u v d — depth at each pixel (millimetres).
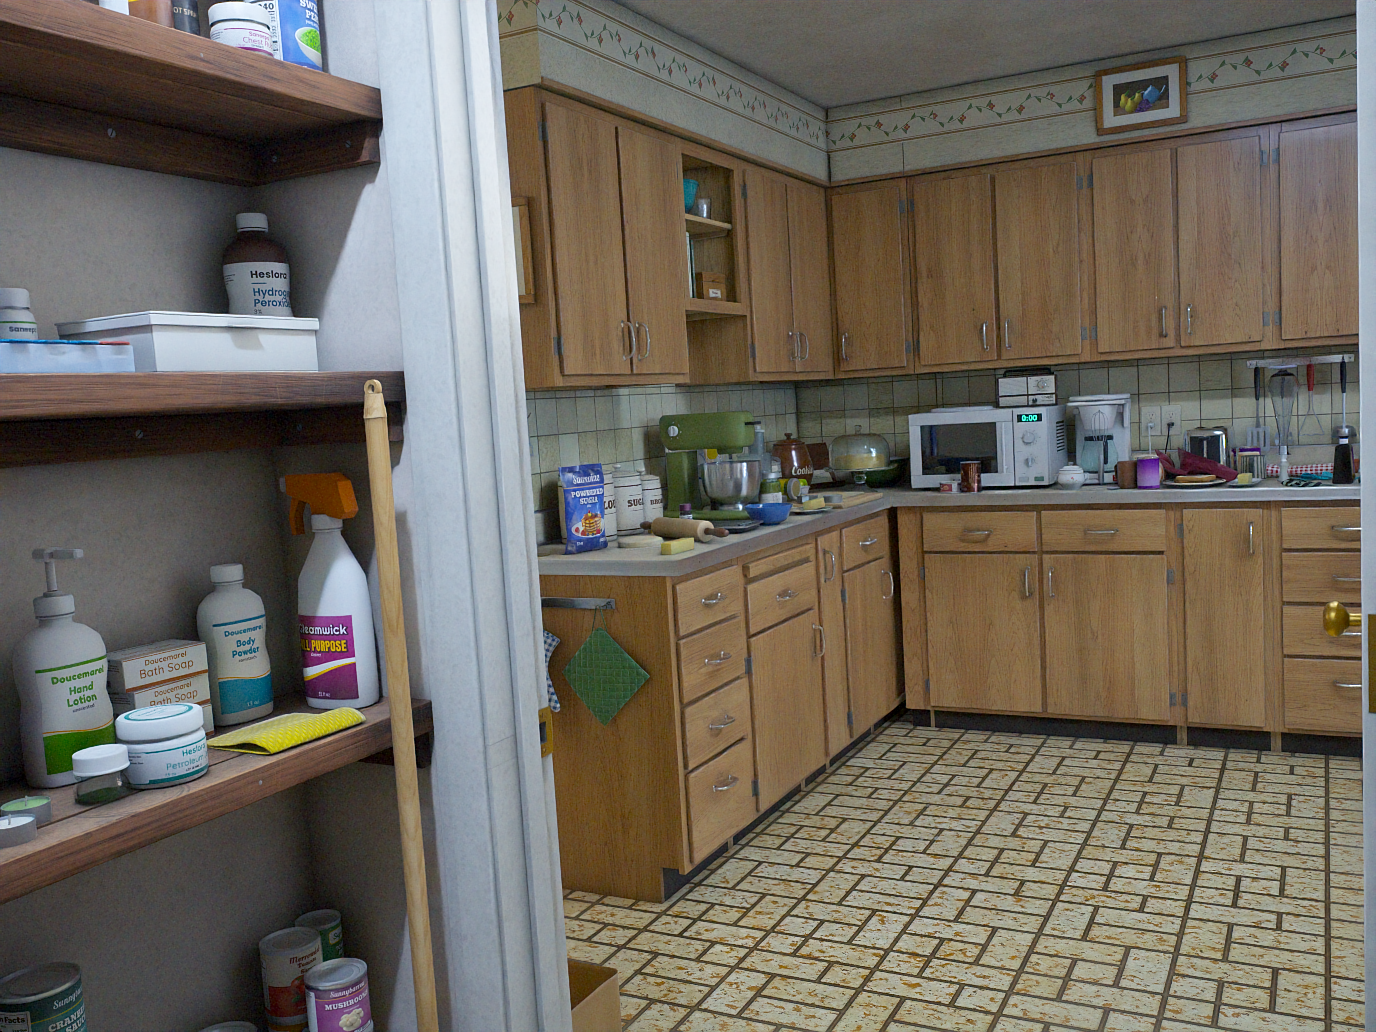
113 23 1038
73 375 1001
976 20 3781
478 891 1389
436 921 1439
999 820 3650
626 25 3449
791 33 3798
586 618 3195
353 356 1399
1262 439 4487
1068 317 4491
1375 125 1021
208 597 1332
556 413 3688
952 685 4550
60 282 1229
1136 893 3075
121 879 1285
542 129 3112
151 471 1322
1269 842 3353
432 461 1346
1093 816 3636
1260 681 4057
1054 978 2663
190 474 1368
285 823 1487
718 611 3294
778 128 4406
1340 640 3933
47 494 1215
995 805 3783
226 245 1416
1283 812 3573
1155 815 3612
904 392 5131
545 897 1447
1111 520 4219
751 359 4241
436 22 1301
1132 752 4232
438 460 1344
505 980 1400
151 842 1064
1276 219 4155
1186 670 4164
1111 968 2692
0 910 1168
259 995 1449
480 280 1365
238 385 1153
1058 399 4843
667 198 3675
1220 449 4290
